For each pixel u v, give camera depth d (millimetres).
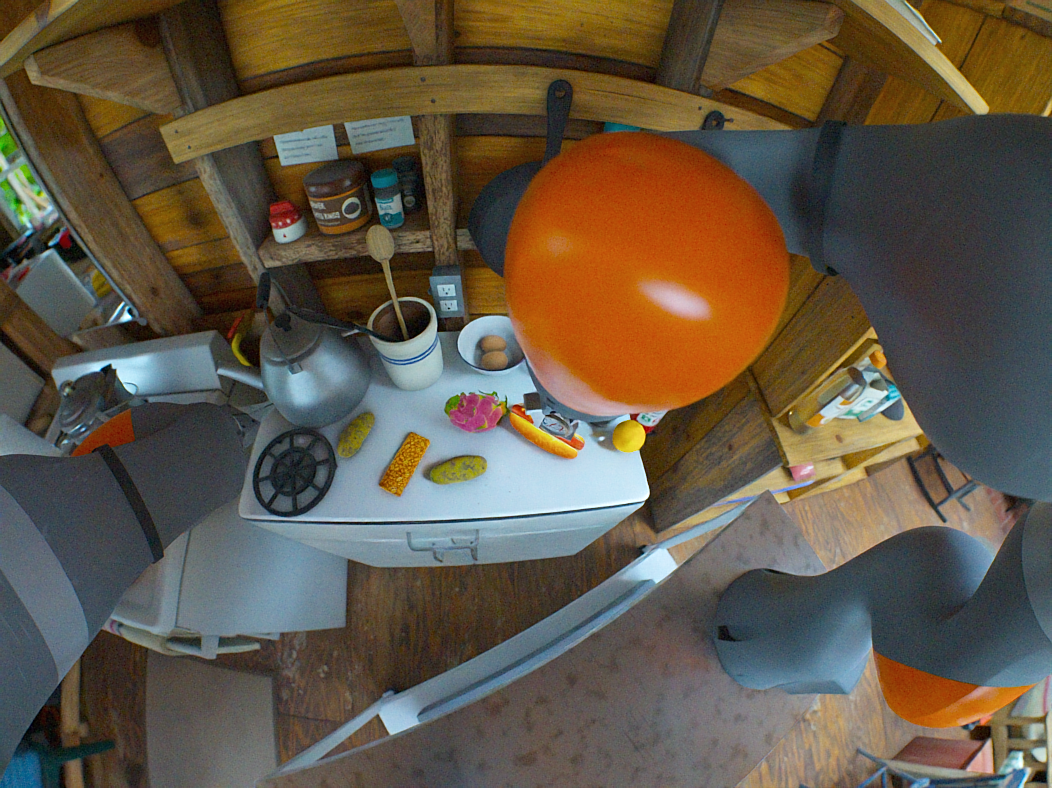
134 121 309
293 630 742
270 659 941
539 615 1215
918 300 75
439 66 330
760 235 85
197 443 204
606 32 410
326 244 544
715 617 529
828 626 334
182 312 649
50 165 200
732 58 303
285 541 812
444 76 343
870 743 836
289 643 997
